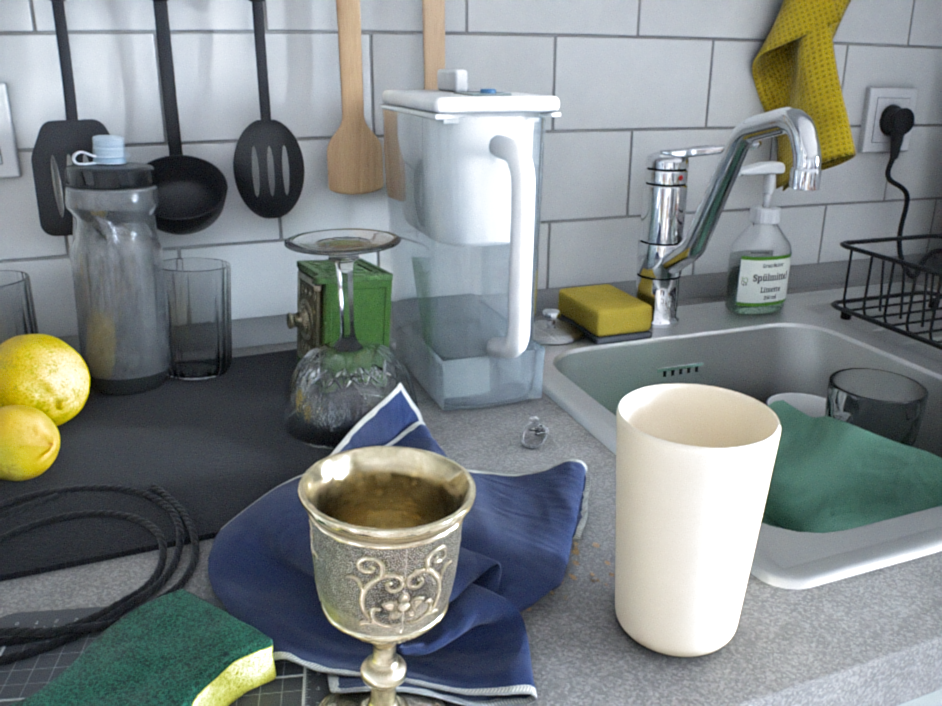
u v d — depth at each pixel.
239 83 0.758
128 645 0.356
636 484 0.366
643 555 0.375
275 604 0.416
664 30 0.889
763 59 0.941
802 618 0.420
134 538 0.482
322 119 0.795
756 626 0.415
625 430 0.366
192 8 0.723
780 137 0.965
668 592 0.373
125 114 0.733
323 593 0.304
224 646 0.357
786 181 0.942
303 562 0.421
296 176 0.762
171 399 0.682
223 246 0.802
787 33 0.892
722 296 1.002
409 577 0.288
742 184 0.990
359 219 0.840
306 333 0.715
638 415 0.405
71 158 0.687
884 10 0.980
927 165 1.085
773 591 0.443
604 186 0.926
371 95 0.806
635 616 0.391
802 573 0.451
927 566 0.463
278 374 0.737
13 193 0.721
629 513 0.376
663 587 0.374
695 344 0.859
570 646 0.401
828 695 0.384
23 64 0.691
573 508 0.492
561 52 0.856
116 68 0.718
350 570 0.287
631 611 0.393
